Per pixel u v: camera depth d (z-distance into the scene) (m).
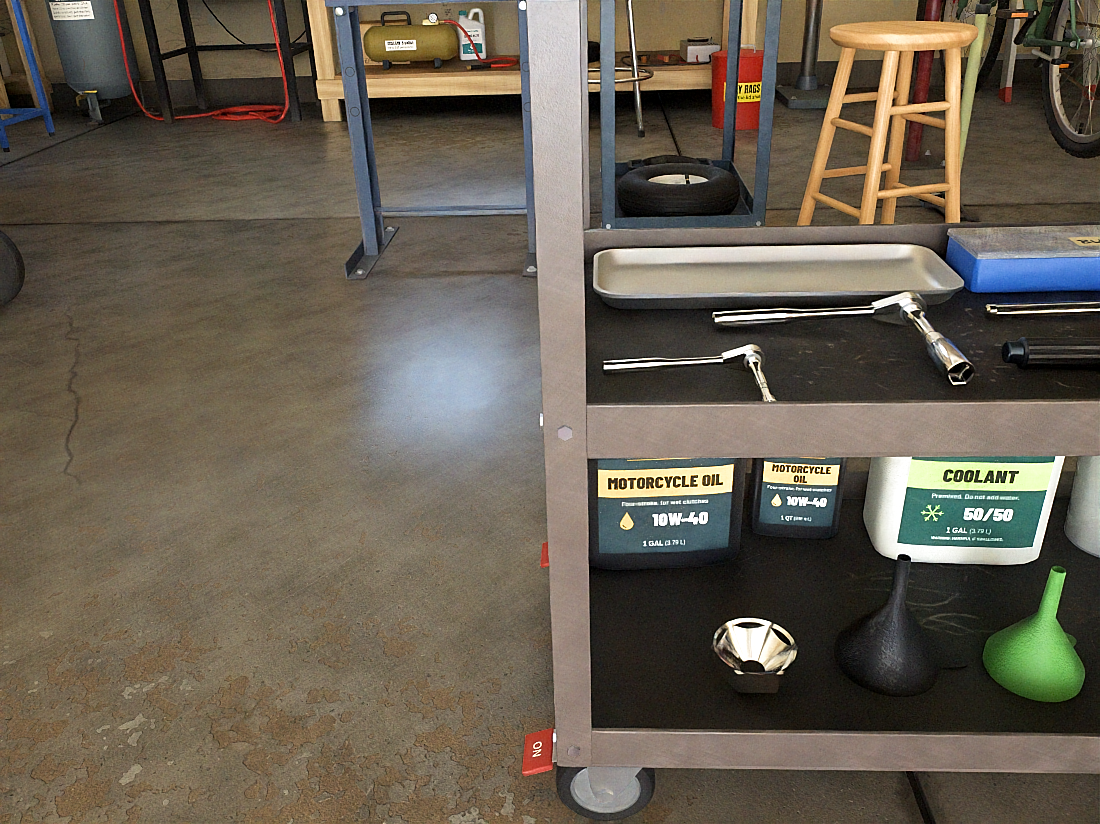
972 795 0.948
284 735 1.050
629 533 1.047
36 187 3.525
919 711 0.873
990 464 0.998
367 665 1.146
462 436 1.662
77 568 1.346
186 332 2.153
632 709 0.887
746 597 1.029
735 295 0.904
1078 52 4.870
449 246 2.683
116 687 1.126
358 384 1.871
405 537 1.388
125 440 1.691
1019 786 0.956
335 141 4.138
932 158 3.416
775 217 2.838
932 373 0.779
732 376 0.786
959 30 2.052
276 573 1.320
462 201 3.132
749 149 3.710
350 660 1.155
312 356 2.005
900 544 1.061
